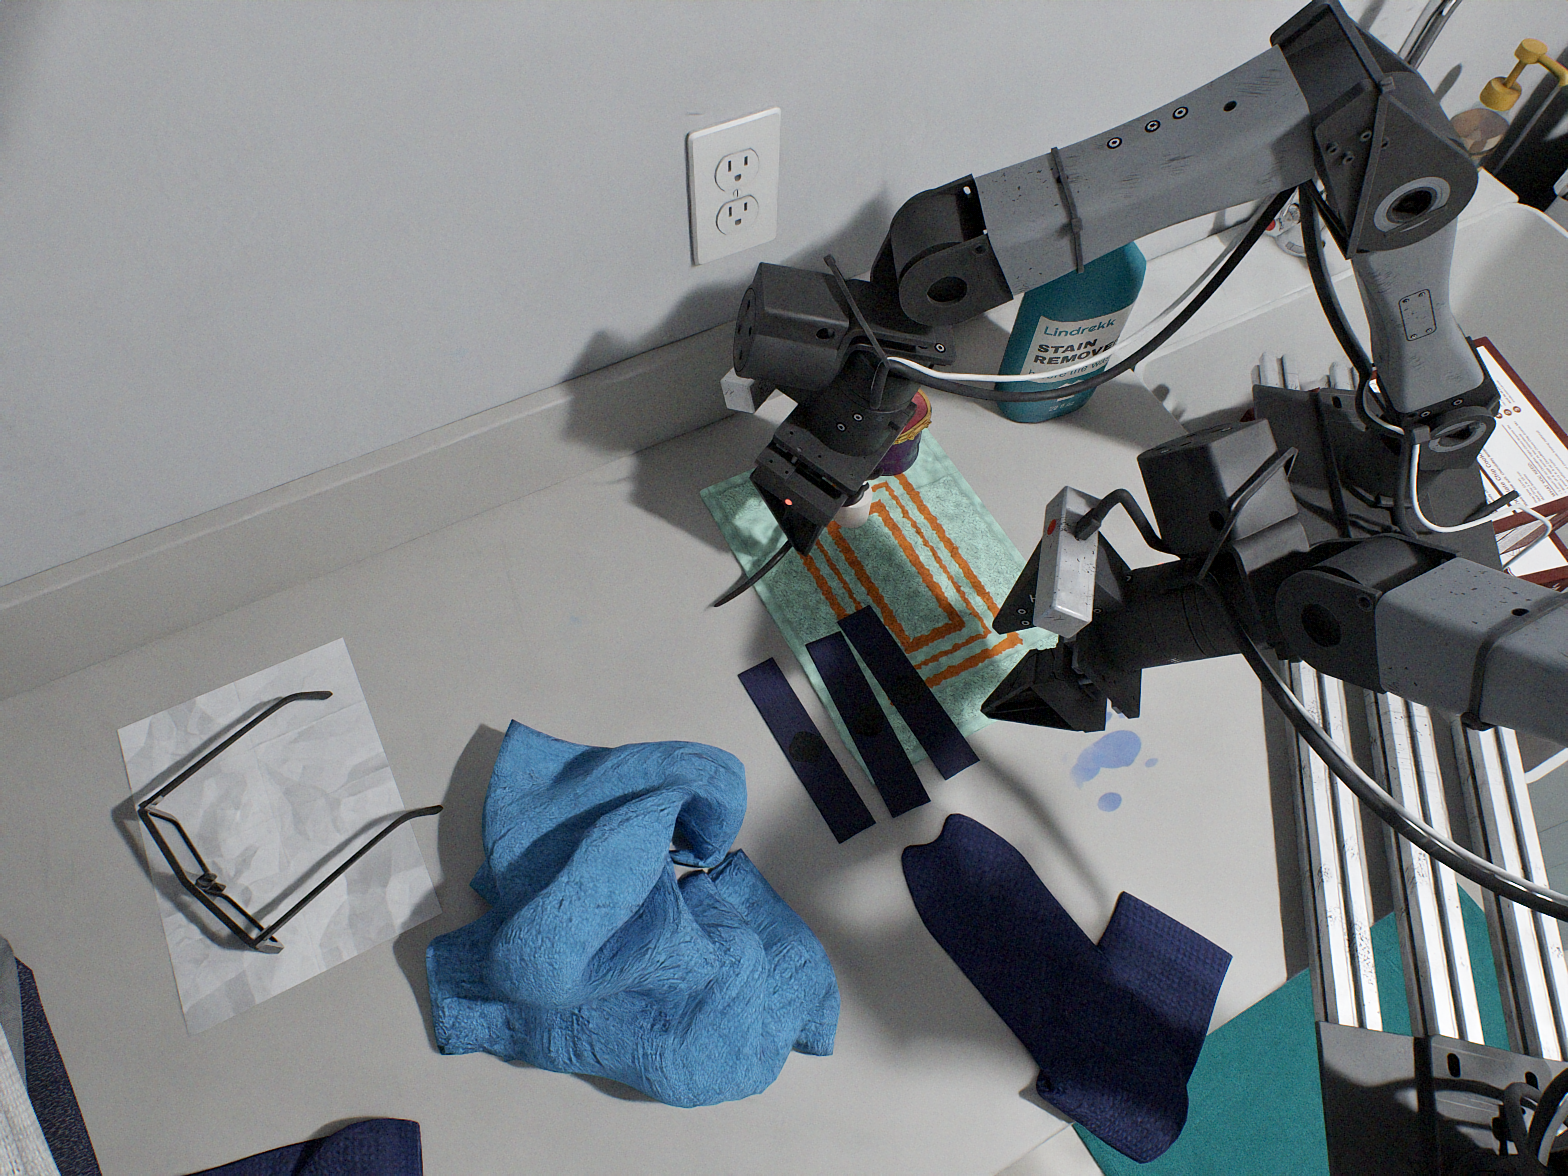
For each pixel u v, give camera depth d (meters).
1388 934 1.603
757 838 0.732
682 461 0.895
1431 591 0.462
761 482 0.747
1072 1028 0.669
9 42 0.459
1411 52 0.913
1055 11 0.749
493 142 0.614
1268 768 0.773
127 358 0.610
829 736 0.773
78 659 0.765
